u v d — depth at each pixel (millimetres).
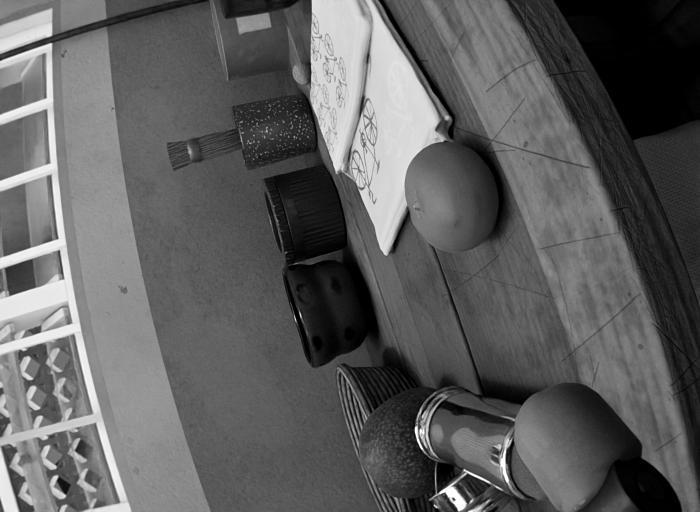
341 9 293
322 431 587
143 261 607
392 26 251
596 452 71
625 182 147
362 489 574
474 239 206
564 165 159
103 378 563
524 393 232
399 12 246
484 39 180
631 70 563
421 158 208
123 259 603
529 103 167
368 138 349
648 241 142
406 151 268
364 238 467
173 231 624
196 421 565
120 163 636
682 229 437
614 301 150
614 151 150
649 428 142
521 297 213
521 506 264
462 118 220
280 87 707
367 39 275
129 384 563
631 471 68
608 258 149
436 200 199
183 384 575
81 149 632
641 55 543
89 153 632
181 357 583
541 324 202
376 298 488
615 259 145
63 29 680
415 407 304
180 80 685
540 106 161
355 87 319
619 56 545
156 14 712
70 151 628
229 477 553
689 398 130
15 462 2393
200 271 616
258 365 597
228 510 541
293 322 618
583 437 74
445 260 290
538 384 216
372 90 307
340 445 586
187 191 642
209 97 685
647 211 145
